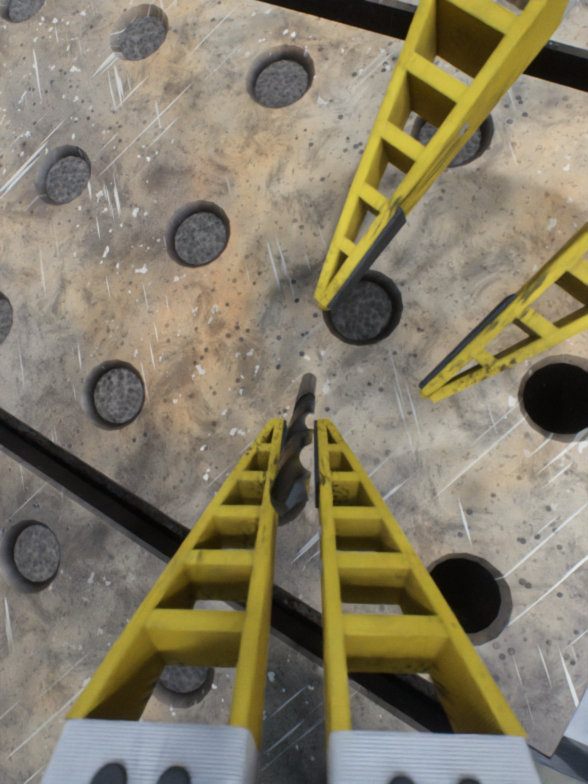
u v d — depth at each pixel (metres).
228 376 0.220
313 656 0.197
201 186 0.236
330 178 0.221
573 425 0.201
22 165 0.263
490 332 0.072
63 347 0.241
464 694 0.051
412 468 0.196
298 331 0.215
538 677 0.177
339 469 0.097
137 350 0.232
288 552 0.203
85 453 0.231
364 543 0.078
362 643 0.055
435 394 0.080
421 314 0.204
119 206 0.245
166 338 0.229
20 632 0.226
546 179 0.199
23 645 0.225
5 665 0.226
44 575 0.234
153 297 0.234
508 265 0.198
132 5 0.260
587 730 0.565
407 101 0.075
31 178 0.260
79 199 0.251
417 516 0.194
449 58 0.075
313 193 0.222
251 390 0.216
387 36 0.224
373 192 0.076
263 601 0.059
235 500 0.085
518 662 0.179
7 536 0.236
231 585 0.069
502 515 0.187
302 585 0.200
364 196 0.077
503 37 0.061
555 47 0.207
